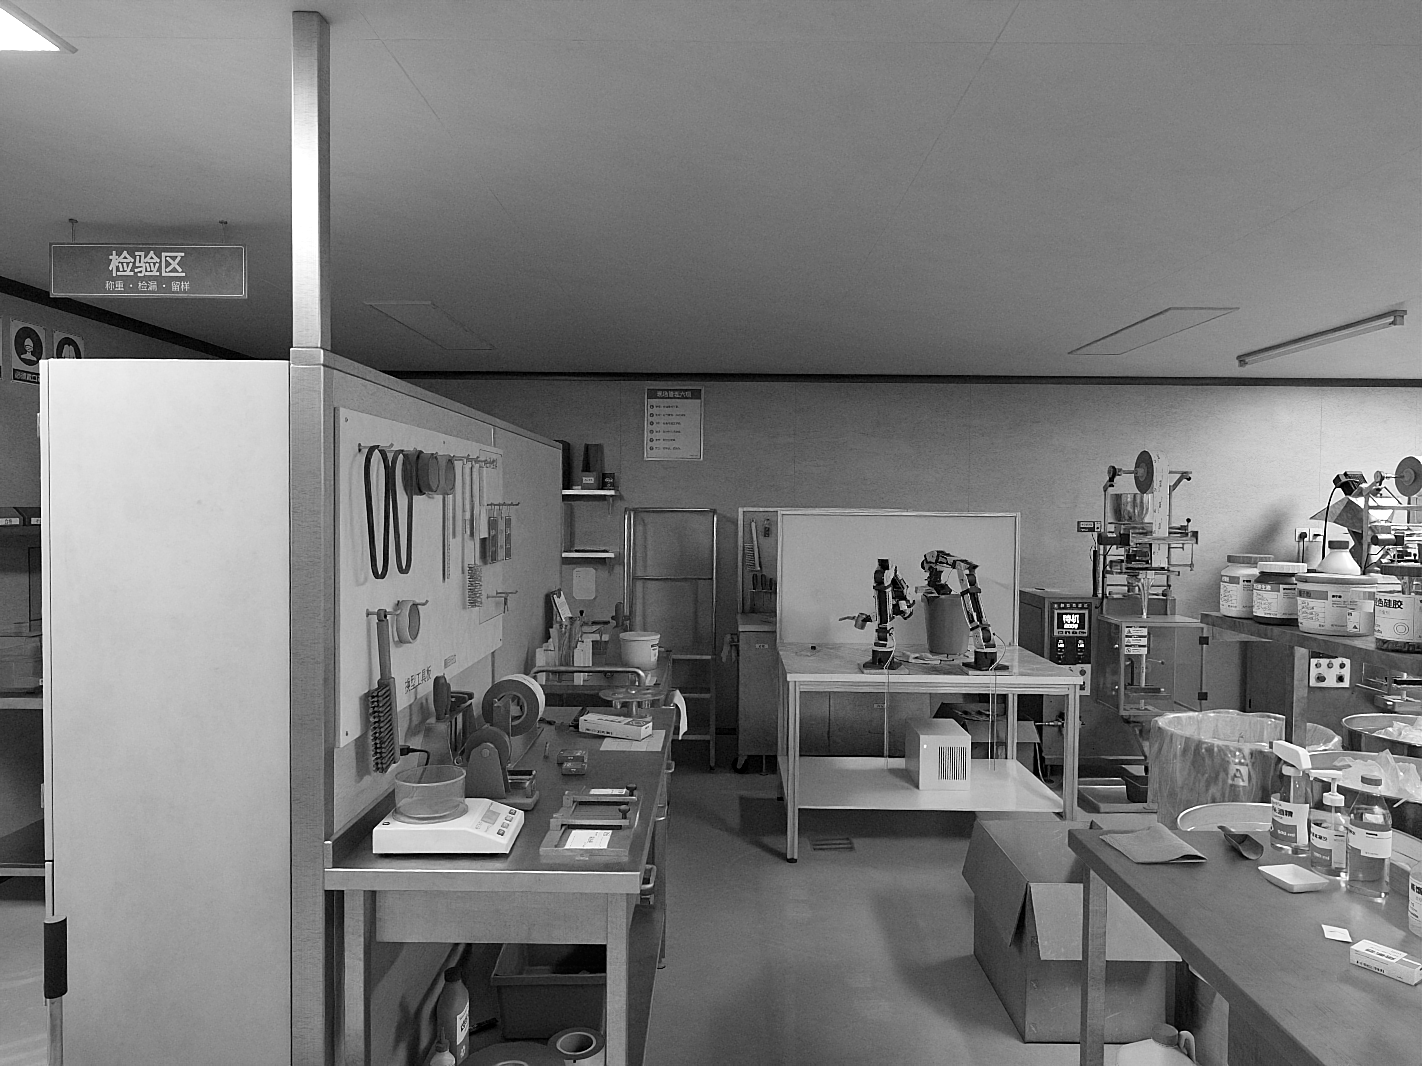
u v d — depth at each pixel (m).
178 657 1.720
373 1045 1.970
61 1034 1.465
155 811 1.728
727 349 5.217
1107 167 2.395
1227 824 2.915
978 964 3.116
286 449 1.709
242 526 1.713
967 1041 2.664
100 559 1.717
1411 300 3.863
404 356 5.567
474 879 1.708
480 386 6.204
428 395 2.297
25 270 3.569
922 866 3.965
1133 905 1.722
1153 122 2.115
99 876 1.732
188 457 1.710
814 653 4.499
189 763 1.726
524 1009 2.295
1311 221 2.825
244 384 1.706
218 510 1.713
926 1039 2.673
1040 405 6.183
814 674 3.954
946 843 4.240
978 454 6.195
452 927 1.782
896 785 4.330
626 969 1.739
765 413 6.196
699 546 6.223
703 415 6.199
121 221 2.934
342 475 1.747
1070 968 2.646
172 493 1.712
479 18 1.689
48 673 1.725
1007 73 1.884
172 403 1.708
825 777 4.449
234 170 2.474
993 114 2.080
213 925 1.734
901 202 2.684
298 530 1.693
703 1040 2.658
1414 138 2.192
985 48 1.783
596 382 6.198
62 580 1.718
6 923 3.353
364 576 1.860
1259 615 1.827
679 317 4.345
